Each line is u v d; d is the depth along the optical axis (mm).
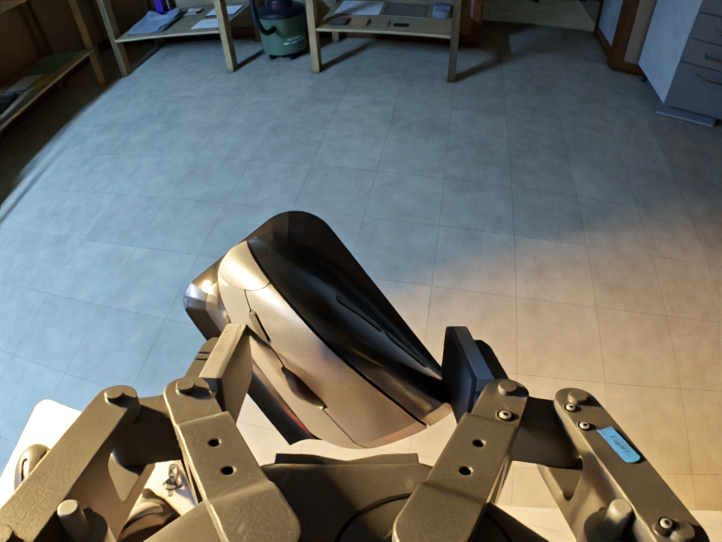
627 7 2409
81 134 2380
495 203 1874
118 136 2322
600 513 81
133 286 1628
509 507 420
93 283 1641
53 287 1631
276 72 2694
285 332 129
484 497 73
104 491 85
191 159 2128
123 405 101
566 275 1622
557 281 1605
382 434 153
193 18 2724
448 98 2433
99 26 3146
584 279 1608
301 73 2668
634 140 2208
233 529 62
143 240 1783
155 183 2021
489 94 2469
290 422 188
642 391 1308
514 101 2423
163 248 1750
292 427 189
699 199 1907
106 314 1545
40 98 2732
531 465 1188
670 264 1645
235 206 1894
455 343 142
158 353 1443
